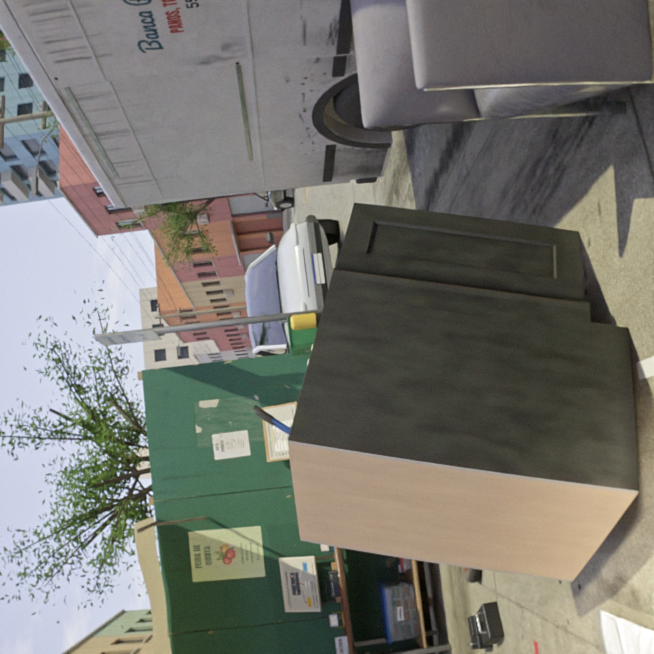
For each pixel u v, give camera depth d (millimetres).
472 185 3382
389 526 2053
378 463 1779
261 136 3429
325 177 4004
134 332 5611
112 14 2278
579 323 1993
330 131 3455
